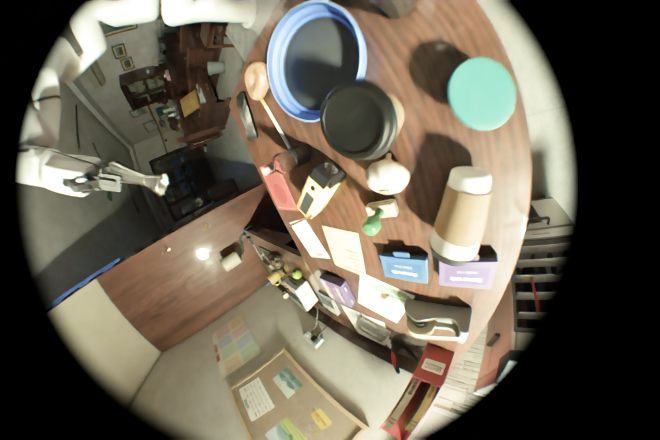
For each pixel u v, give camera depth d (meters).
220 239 1.194
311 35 0.169
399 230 0.217
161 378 0.368
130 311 0.593
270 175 0.459
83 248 0.838
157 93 2.962
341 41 0.148
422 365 0.181
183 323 0.833
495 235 0.095
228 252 1.213
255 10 0.322
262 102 0.323
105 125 2.190
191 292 0.956
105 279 0.538
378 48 0.127
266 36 0.227
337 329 0.640
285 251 0.699
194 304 0.941
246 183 3.045
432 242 0.136
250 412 0.253
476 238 0.088
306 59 0.197
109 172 0.158
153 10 0.161
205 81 1.792
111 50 1.035
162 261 0.879
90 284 0.416
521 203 0.064
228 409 0.262
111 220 1.801
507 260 0.080
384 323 0.353
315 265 0.520
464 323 0.114
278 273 1.103
